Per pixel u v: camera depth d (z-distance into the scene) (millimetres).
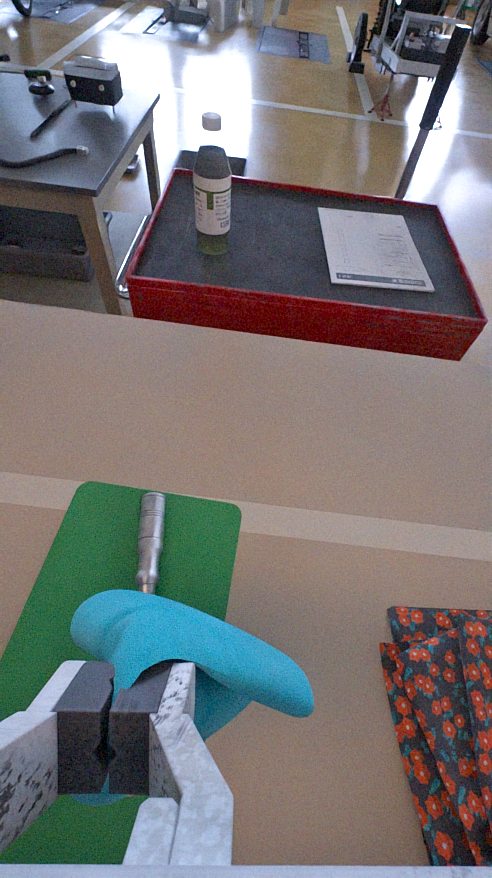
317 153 3203
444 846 296
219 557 410
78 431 484
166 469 467
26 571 387
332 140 3398
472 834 294
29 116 1298
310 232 820
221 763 319
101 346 570
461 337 722
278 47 5034
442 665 363
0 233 1710
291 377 573
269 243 780
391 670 366
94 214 1155
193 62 4293
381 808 313
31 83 1378
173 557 405
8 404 497
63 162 1139
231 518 436
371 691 358
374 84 4514
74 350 560
